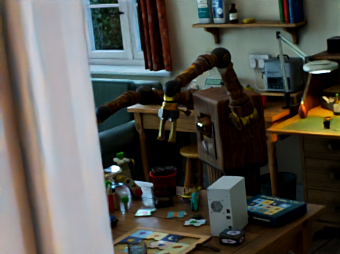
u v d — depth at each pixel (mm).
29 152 618
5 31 601
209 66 3713
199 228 3327
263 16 5475
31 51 599
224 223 3188
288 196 5331
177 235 3246
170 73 6049
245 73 5675
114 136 5574
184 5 5843
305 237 3405
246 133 4049
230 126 4014
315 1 5214
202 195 3717
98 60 6733
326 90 5075
